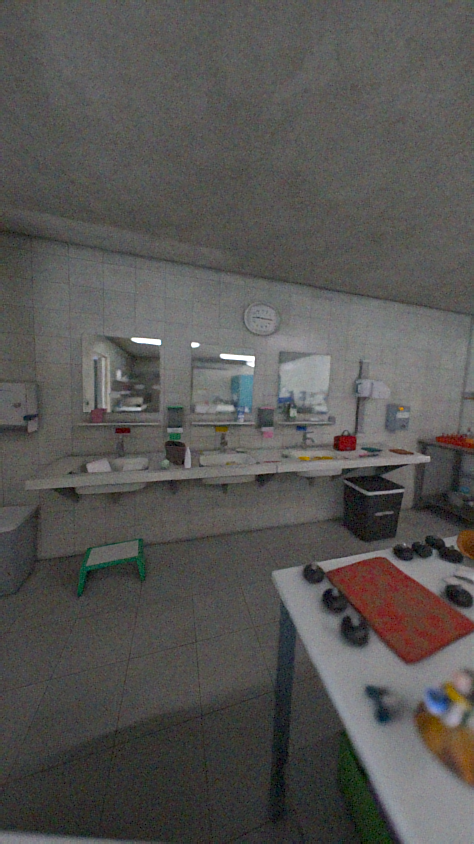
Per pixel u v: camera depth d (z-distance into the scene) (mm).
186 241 1605
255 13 626
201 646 1242
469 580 698
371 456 2085
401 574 703
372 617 563
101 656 1180
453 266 1796
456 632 533
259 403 2183
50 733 914
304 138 929
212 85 777
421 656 483
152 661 1166
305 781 696
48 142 979
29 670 1112
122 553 1658
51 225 1491
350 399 2456
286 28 650
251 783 814
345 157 998
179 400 1983
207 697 1037
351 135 913
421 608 592
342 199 1214
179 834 716
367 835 585
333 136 919
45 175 1135
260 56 706
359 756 717
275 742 728
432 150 958
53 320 1690
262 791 799
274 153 992
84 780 808
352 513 2294
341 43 674
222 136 933
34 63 739
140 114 867
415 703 418
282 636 694
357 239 1523
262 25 646
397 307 2511
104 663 1151
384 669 468
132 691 1049
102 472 1482
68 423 1776
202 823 736
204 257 1792
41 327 1674
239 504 2223
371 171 1057
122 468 1772
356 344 2413
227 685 1082
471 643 524
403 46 676
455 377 2844
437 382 2771
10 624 1321
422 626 546
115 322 1798
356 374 2448
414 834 293
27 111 870
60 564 1774
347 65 719
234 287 2020
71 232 1553
